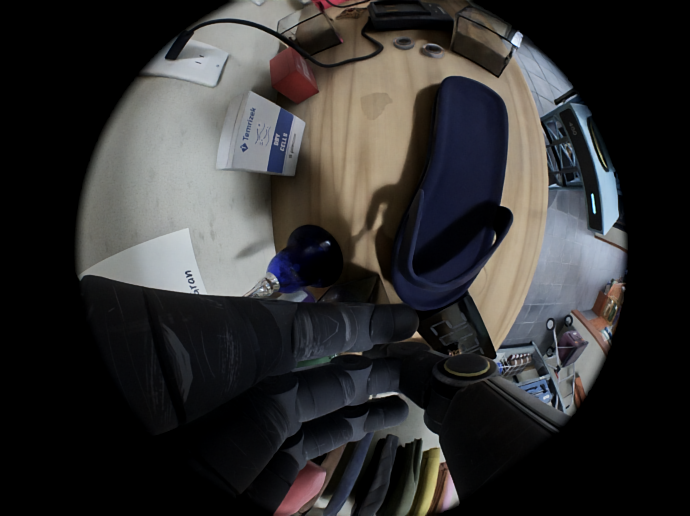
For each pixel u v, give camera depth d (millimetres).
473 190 117
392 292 209
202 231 134
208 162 122
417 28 68
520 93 61
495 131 88
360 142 168
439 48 77
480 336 153
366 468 410
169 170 79
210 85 71
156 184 69
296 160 197
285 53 95
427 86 116
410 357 67
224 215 161
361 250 207
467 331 157
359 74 134
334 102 159
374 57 117
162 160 67
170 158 75
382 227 190
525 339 803
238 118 96
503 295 155
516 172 112
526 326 787
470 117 95
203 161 115
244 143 114
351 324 59
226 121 101
